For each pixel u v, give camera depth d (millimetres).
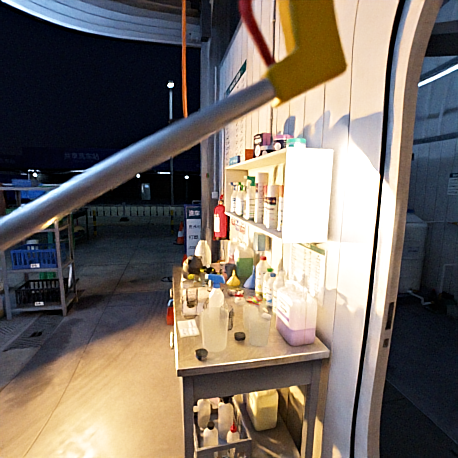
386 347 971
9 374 2276
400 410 1952
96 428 1760
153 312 3434
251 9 190
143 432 1733
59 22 3261
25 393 2070
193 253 4662
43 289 3188
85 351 2579
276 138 1305
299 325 1183
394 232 885
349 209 1064
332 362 1191
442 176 3773
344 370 1105
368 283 969
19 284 4229
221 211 3108
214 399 1727
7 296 3077
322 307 1268
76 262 5520
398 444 1719
